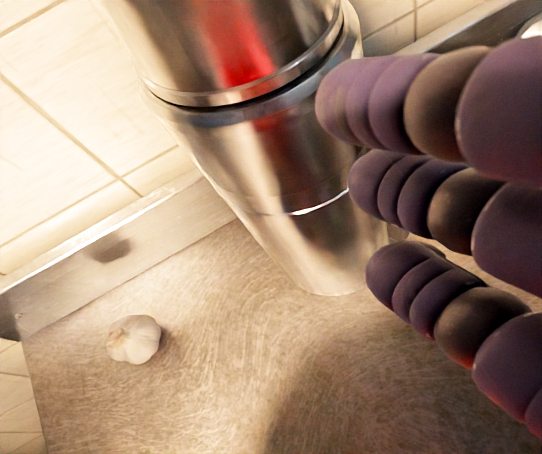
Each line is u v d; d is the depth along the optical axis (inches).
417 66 2.08
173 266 17.96
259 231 10.96
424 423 12.68
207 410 14.64
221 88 6.36
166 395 15.30
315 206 9.34
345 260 12.35
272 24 5.71
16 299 15.91
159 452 14.40
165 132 14.45
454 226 2.49
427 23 15.92
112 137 13.67
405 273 3.09
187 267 17.74
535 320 2.43
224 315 16.20
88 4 10.42
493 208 2.25
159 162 15.38
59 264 15.47
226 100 6.51
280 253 12.09
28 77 11.11
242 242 17.59
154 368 15.94
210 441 14.12
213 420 14.42
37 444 31.32
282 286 16.12
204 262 17.63
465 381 12.91
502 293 2.71
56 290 16.55
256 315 15.84
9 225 14.58
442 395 12.90
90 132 13.18
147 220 15.74
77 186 14.57
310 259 11.95
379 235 12.70
